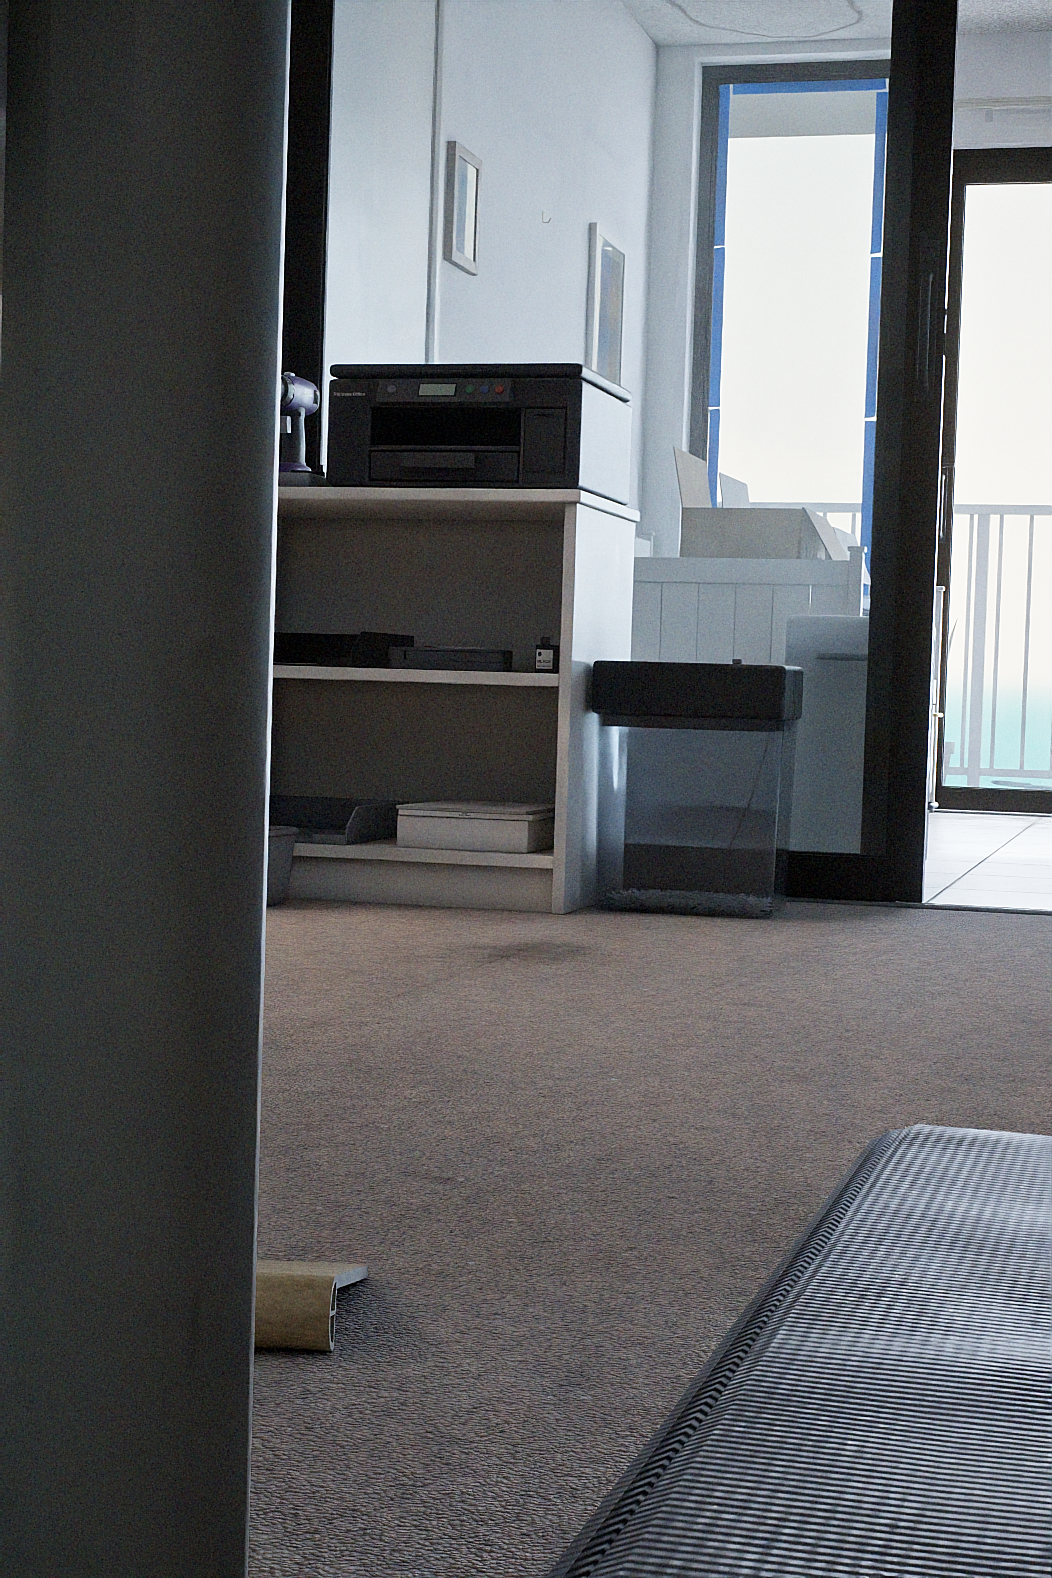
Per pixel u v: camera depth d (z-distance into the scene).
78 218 0.179
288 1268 1.330
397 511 4.073
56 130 0.179
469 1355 1.273
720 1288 1.434
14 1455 0.183
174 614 0.180
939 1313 0.320
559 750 3.782
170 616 0.180
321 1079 2.143
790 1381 0.286
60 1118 0.181
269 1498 1.040
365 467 3.877
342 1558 0.972
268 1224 1.565
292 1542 0.988
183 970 0.182
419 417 3.995
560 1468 1.093
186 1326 0.183
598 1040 2.437
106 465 0.179
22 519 0.182
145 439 0.179
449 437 4.145
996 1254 0.359
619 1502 0.247
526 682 3.796
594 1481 1.077
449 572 4.238
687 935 3.527
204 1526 0.186
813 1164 1.825
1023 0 7.219
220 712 0.182
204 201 0.179
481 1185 1.709
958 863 5.292
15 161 0.183
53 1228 0.182
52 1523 0.183
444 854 3.841
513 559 4.207
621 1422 1.165
